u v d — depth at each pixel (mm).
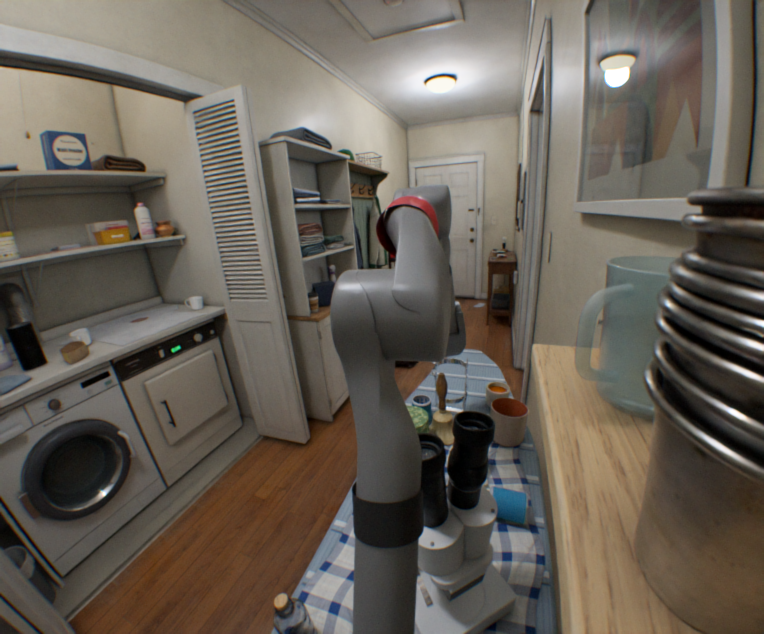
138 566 1166
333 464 1752
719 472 61
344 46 2076
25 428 984
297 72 2013
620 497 123
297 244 1729
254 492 1576
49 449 1034
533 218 2224
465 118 3999
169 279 2018
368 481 188
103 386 1272
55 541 1046
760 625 57
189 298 1865
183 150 1615
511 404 679
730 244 59
